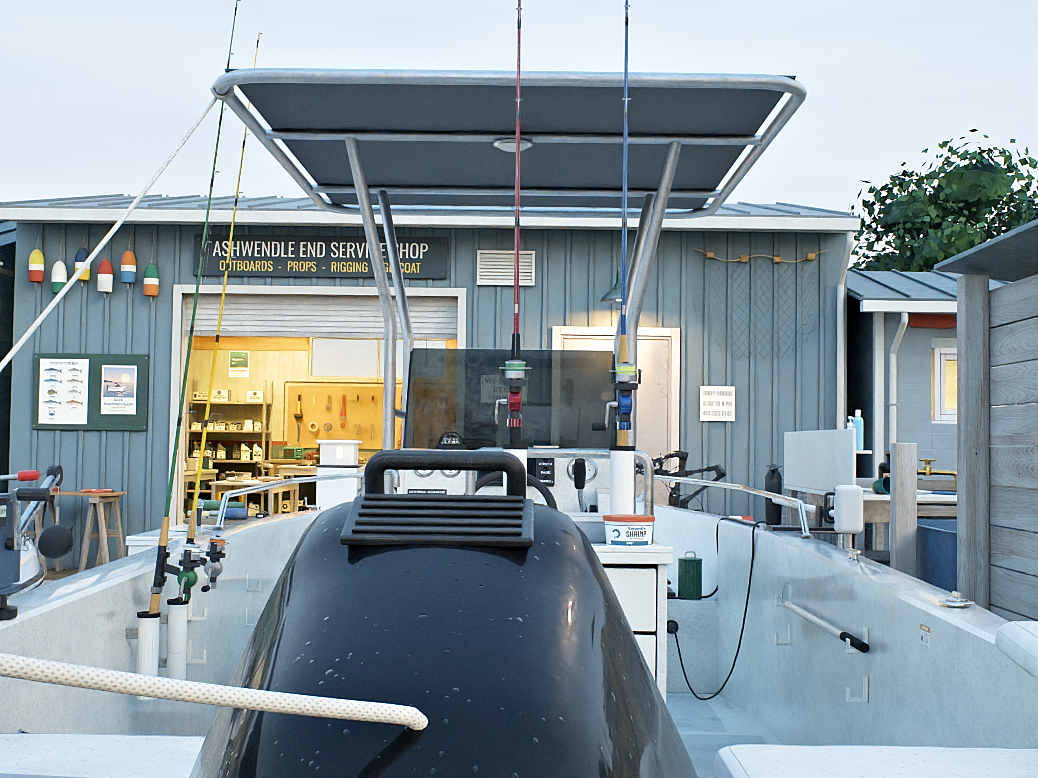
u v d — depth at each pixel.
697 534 6.303
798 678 4.737
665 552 2.931
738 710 5.570
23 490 2.829
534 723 0.791
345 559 0.951
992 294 4.633
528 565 0.947
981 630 2.858
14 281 12.034
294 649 0.864
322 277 11.352
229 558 4.858
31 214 10.934
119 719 3.575
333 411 16.888
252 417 16.908
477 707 0.790
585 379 11.286
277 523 5.555
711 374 11.303
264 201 12.860
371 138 4.035
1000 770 2.042
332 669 0.823
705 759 4.683
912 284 11.892
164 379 11.319
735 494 11.257
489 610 0.881
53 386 11.283
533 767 0.768
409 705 0.788
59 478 3.248
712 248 11.350
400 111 3.820
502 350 11.319
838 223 10.905
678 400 11.260
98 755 2.066
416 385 16.918
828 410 11.285
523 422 11.291
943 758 2.120
